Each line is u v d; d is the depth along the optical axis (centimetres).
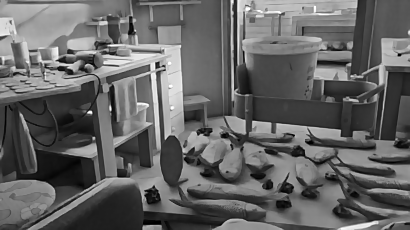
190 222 69.4
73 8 244.6
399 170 84.2
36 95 131.0
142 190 219.1
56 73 176.1
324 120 114.9
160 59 220.7
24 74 170.4
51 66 188.6
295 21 577.7
